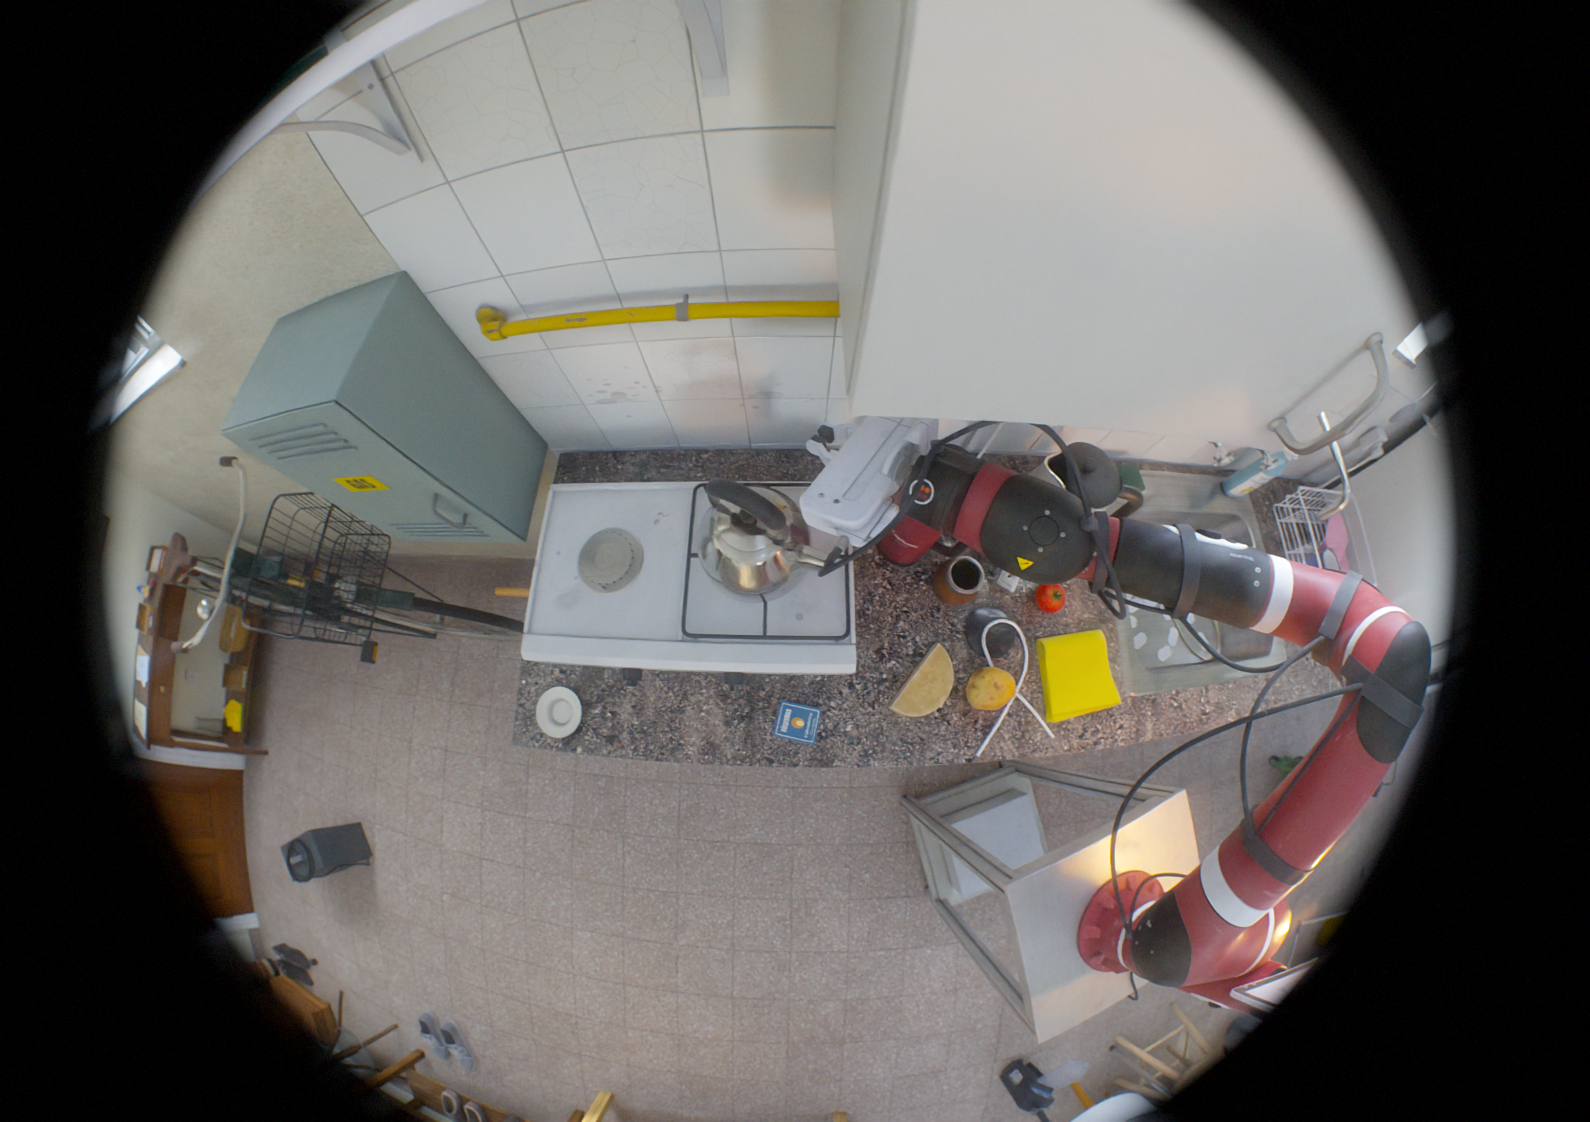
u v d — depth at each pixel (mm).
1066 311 219
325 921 1192
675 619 728
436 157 337
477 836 1409
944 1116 958
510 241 462
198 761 1110
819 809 1451
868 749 722
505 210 420
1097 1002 528
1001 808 1209
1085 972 558
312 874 1038
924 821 1141
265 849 1277
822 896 1346
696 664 697
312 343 437
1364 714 197
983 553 412
